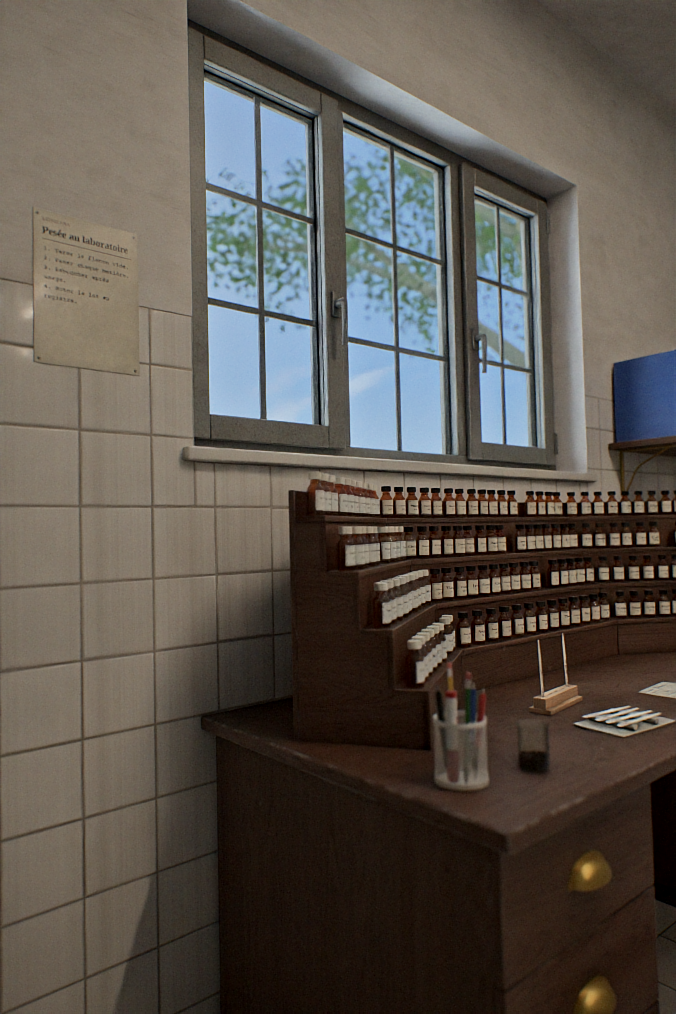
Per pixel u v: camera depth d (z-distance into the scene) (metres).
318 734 1.293
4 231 1.291
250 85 1.811
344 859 1.164
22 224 1.312
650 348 2.905
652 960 1.169
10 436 1.283
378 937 1.100
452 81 2.146
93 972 1.339
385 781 1.082
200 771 1.502
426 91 2.066
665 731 1.309
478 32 2.240
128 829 1.395
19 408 1.295
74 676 1.339
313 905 1.227
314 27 1.797
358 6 1.901
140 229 1.465
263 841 1.348
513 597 1.873
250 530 1.608
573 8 2.511
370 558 1.423
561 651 1.906
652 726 1.326
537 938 0.969
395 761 1.174
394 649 1.257
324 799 1.205
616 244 2.758
